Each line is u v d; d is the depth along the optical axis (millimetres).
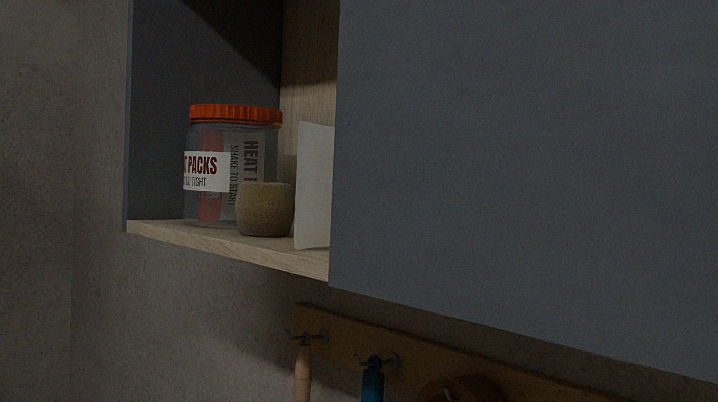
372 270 517
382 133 509
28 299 1837
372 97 518
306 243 672
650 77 352
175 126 975
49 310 1875
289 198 791
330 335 977
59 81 1853
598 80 375
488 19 433
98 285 1746
